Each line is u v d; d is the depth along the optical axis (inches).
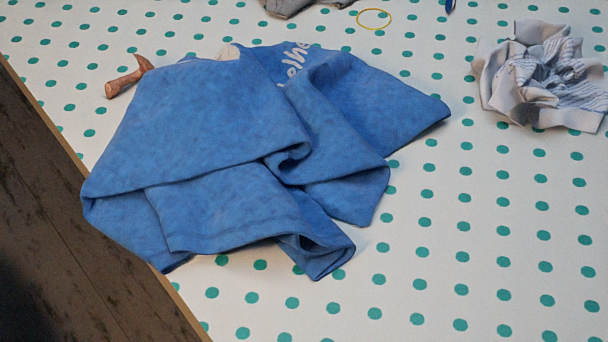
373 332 24.66
